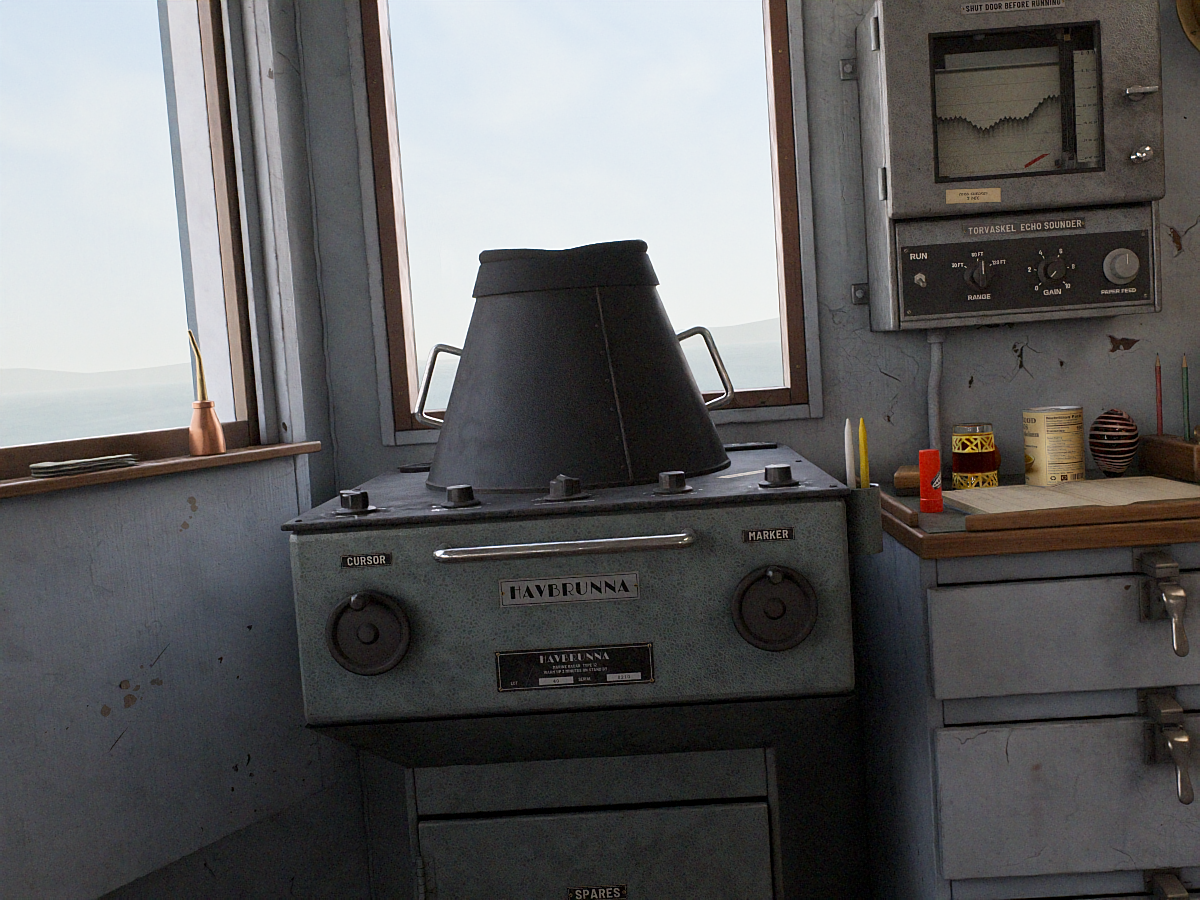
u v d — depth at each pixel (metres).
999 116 1.711
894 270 1.694
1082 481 1.640
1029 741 1.415
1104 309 1.691
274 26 1.811
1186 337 1.853
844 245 1.856
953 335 1.862
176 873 1.639
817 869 1.936
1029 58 1.704
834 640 1.283
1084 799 1.419
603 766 1.418
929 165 1.658
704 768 1.415
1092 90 1.654
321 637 1.297
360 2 1.841
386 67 1.873
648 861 1.414
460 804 1.427
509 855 1.418
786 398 1.871
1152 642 1.402
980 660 1.409
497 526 1.283
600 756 1.417
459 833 1.417
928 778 1.449
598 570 1.283
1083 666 1.406
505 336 1.501
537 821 1.413
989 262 1.689
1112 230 1.682
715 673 1.289
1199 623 1.399
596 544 1.234
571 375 1.458
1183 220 1.839
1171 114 1.827
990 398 1.868
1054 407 1.752
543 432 1.436
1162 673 1.404
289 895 1.809
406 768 1.426
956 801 1.423
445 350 1.594
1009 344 1.861
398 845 1.951
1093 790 1.418
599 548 1.233
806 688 1.288
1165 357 1.856
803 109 1.832
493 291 1.526
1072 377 1.863
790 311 1.860
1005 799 1.421
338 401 1.895
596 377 1.459
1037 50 1.703
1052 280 1.675
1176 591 1.355
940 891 1.451
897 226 1.689
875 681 1.763
